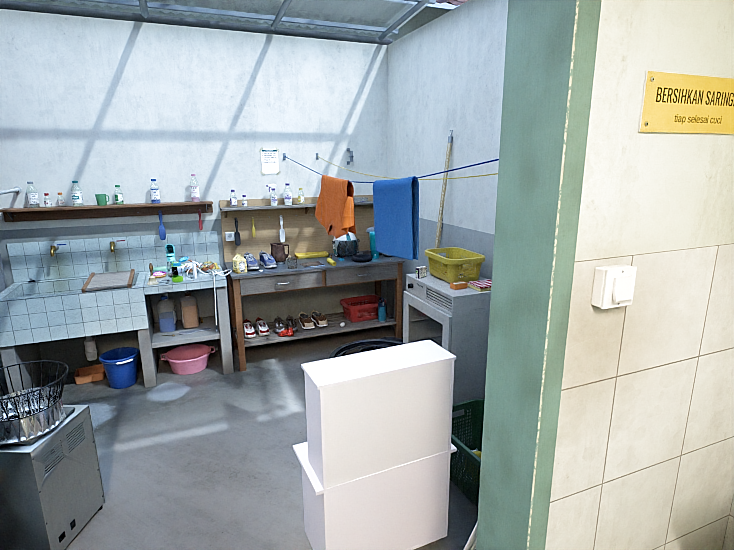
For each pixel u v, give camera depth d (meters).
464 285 2.841
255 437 2.868
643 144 0.809
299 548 2.042
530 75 0.787
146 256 3.788
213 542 2.078
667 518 1.110
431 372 1.804
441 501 1.981
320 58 3.978
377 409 1.733
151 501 2.333
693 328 0.983
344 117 4.170
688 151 0.857
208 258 3.979
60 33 3.265
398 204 1.991
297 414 3.125
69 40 3.293
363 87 4.176
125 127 3.541
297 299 4.383
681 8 0.774
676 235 0.896
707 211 0.915
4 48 3.167
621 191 0.814
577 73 0.712
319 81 4.017
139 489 2.419
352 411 1.688
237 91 3.785
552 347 0.823
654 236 0.872
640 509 1.058
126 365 3.463
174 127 3.668
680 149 0.847
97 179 3.546
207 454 2.705
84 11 3.452
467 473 2.270
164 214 3.759
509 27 0.823
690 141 0.853
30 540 1.923
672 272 0.916
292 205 4.046
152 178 3.688
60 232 3.530
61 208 3.378
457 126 3.282
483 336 2.835
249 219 4.029
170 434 2.907
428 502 1.950
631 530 1.063
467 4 3.039
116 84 3.458
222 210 3.801
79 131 3.434
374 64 4.168
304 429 2.950
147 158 3.644
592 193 0.789
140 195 3.682
